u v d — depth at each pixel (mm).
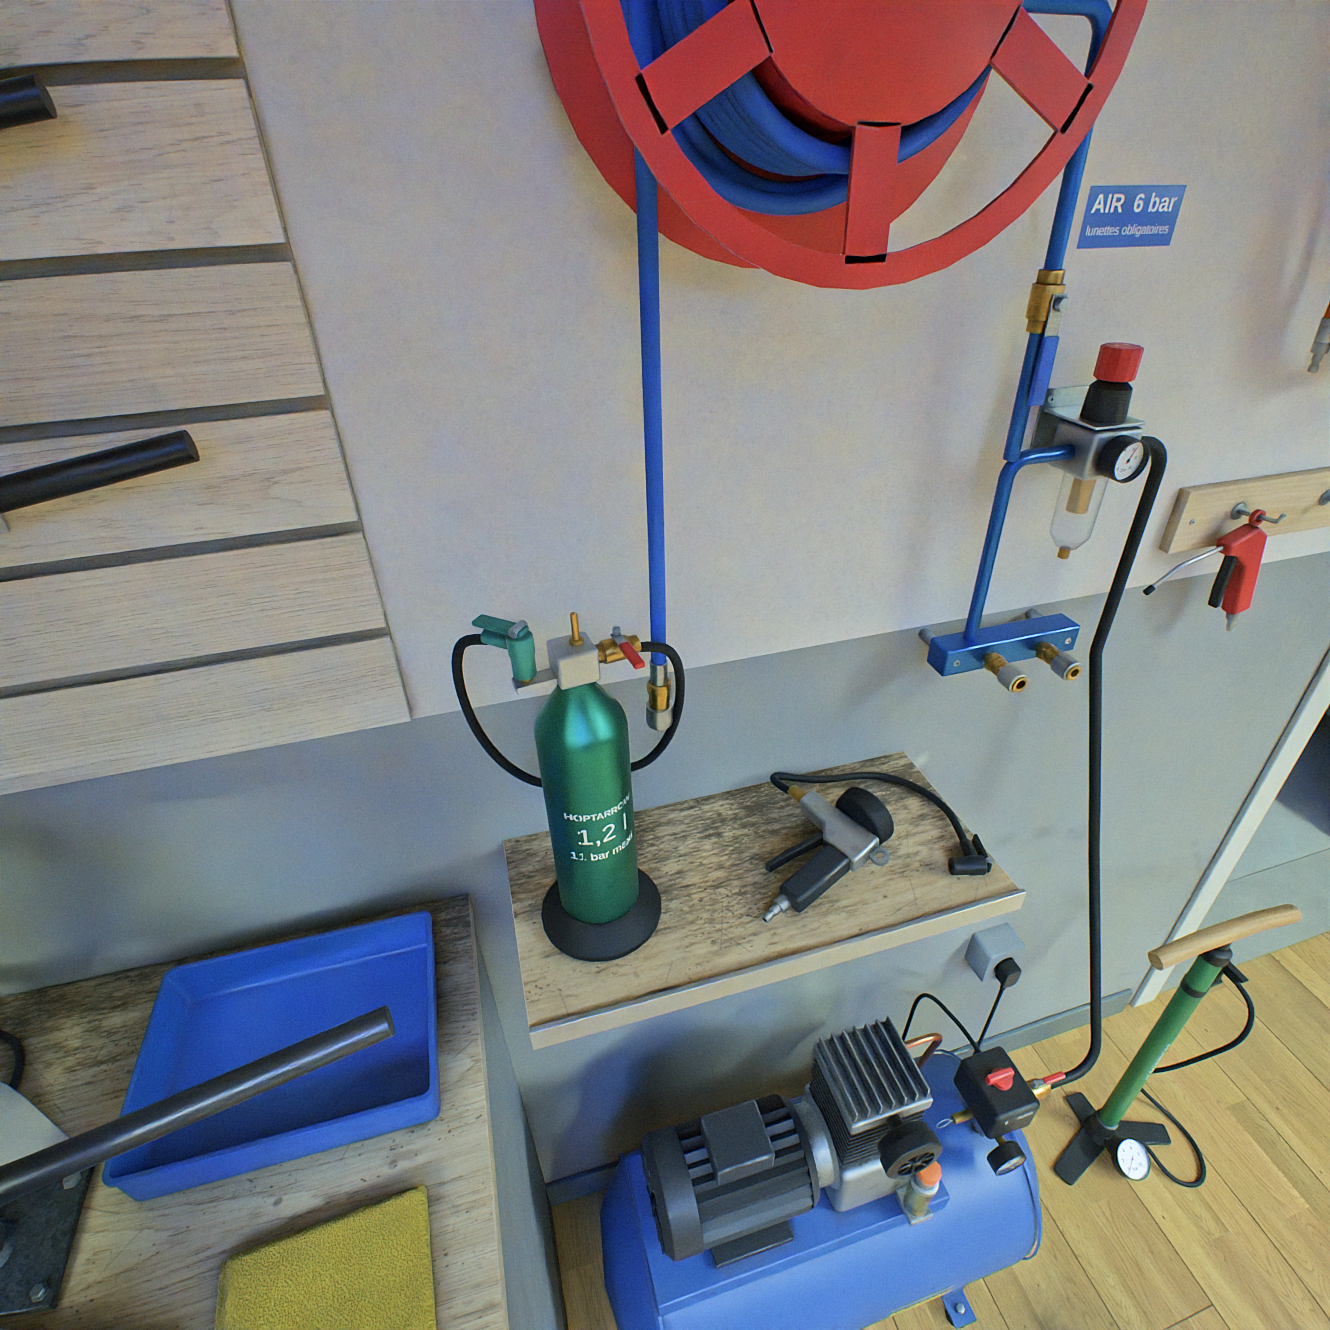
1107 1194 1340
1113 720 1058
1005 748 1019
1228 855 1373
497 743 774
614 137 469
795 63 367
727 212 395
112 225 457
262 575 598
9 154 425
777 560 751
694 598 747
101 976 786
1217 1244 1264
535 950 723
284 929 827
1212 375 781
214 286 488
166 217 462
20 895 710
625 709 797
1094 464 702
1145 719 1080
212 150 451
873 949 731
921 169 531
